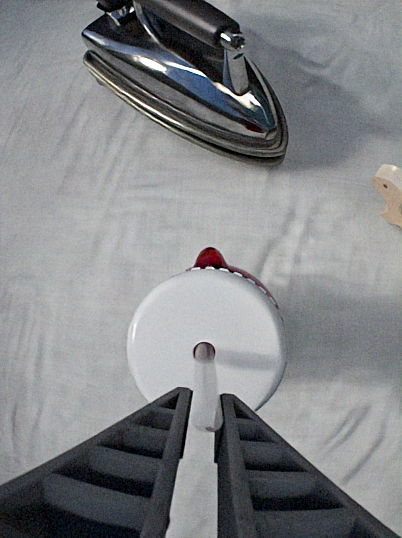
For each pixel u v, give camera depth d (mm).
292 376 303
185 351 144
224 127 270
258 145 282
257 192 320
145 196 332
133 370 147
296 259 311
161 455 73
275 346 140
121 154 340
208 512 298
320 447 292
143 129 340
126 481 58
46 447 323
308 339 304
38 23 385
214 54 240
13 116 366
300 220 314
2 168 359
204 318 144
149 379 145
